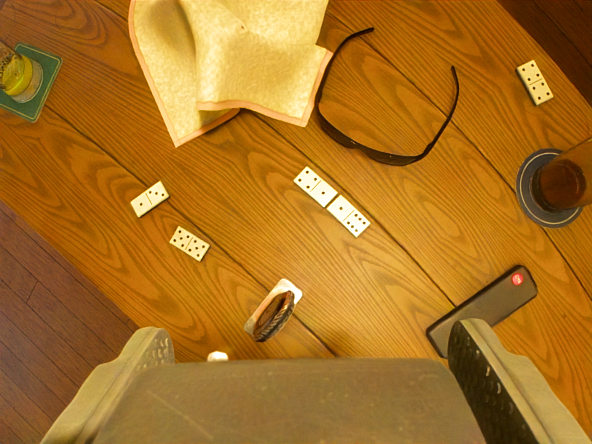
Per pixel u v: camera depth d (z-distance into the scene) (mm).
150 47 317
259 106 325
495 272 371
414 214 363
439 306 399
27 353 1610
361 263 395
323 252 397
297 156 356
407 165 341
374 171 350
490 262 367
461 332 109
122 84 339
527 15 777
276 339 447
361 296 411
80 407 92
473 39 269
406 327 416
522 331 391
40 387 1673
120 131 365
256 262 413
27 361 1627
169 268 430
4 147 383
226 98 281
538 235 343
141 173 384
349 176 357
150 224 410
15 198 412
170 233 412
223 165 371
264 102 323
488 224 351
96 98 349
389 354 432
